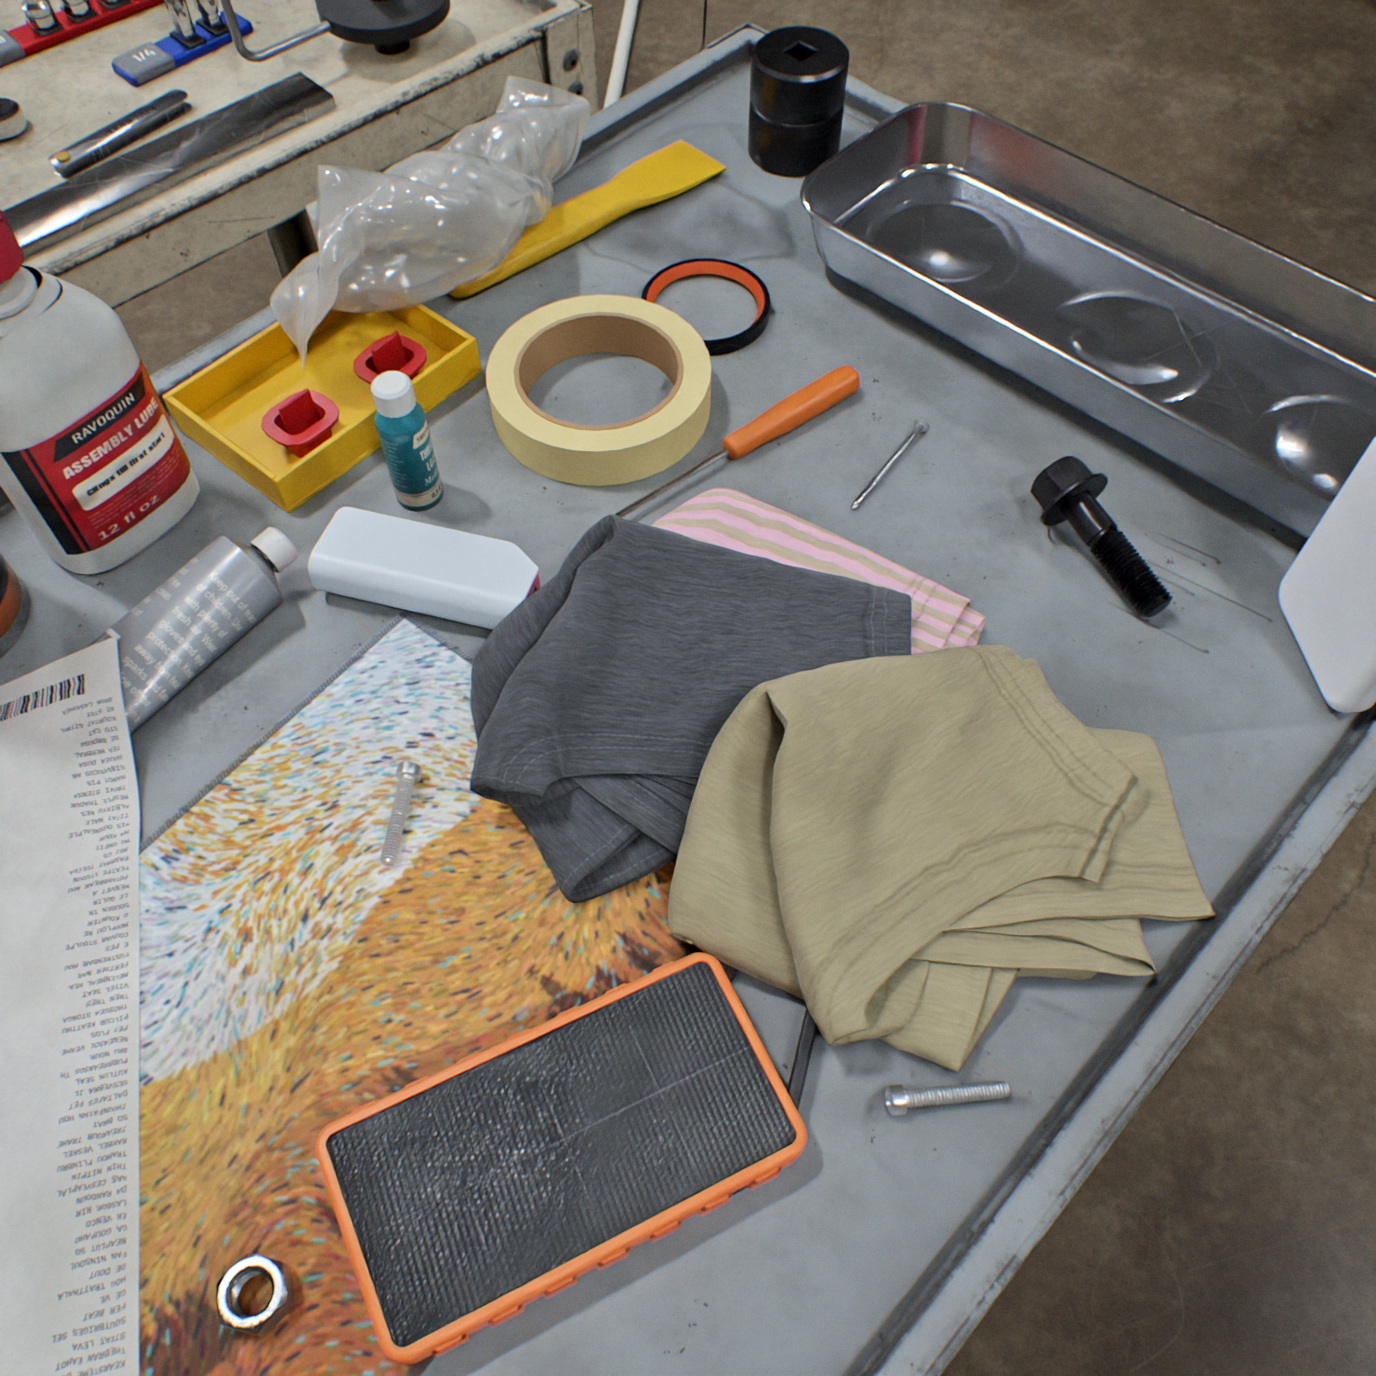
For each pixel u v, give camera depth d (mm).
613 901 470
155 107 746
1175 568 561
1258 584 556
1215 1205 1212
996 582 557
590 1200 395
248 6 824
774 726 457
